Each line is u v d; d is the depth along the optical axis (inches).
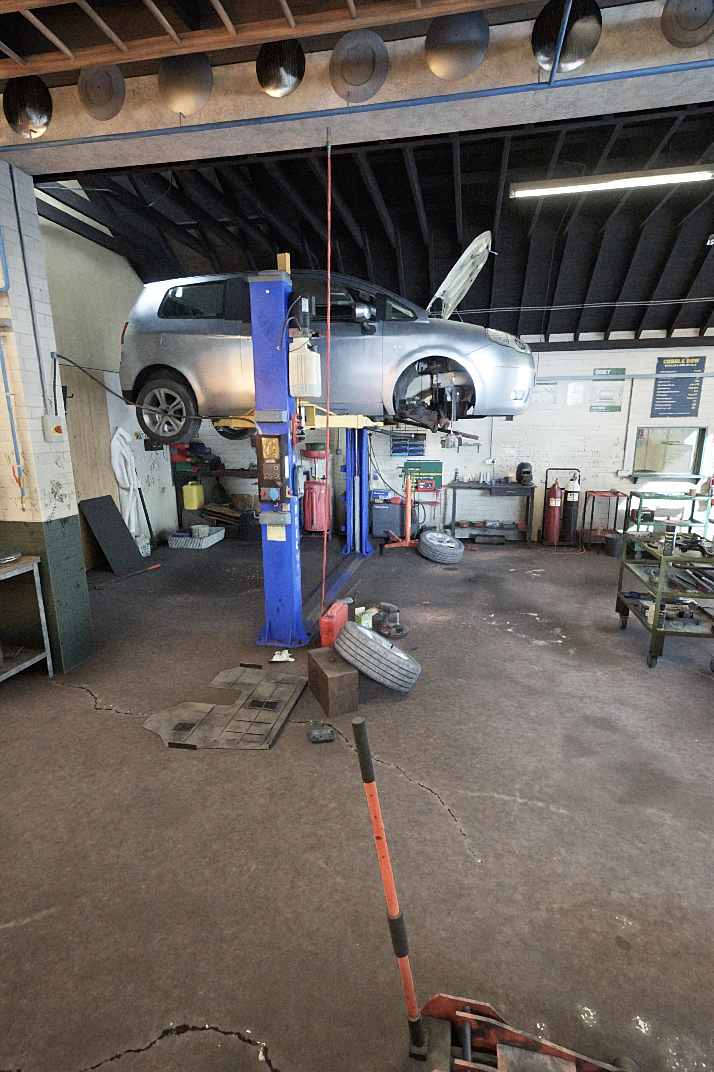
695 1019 62.95
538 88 94.94
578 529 307.16
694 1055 59.49
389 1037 60.96
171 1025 62.32
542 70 96.09
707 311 263.60
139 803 97.98
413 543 281.12
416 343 168.64
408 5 82.65
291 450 156.06
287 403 151.63
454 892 79.28
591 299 264.22
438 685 141.04
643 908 76.85
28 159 123.62
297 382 149.38
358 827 91.86
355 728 48.20
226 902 77.81
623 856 85.86
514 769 107.02
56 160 123.94
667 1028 62.01
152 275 279.82
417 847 87.55
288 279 147.32
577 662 154.43
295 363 148.18
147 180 181.24
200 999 65.01
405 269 260.00
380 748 113.92
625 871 83.04
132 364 190.38
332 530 337.03
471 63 97.30
